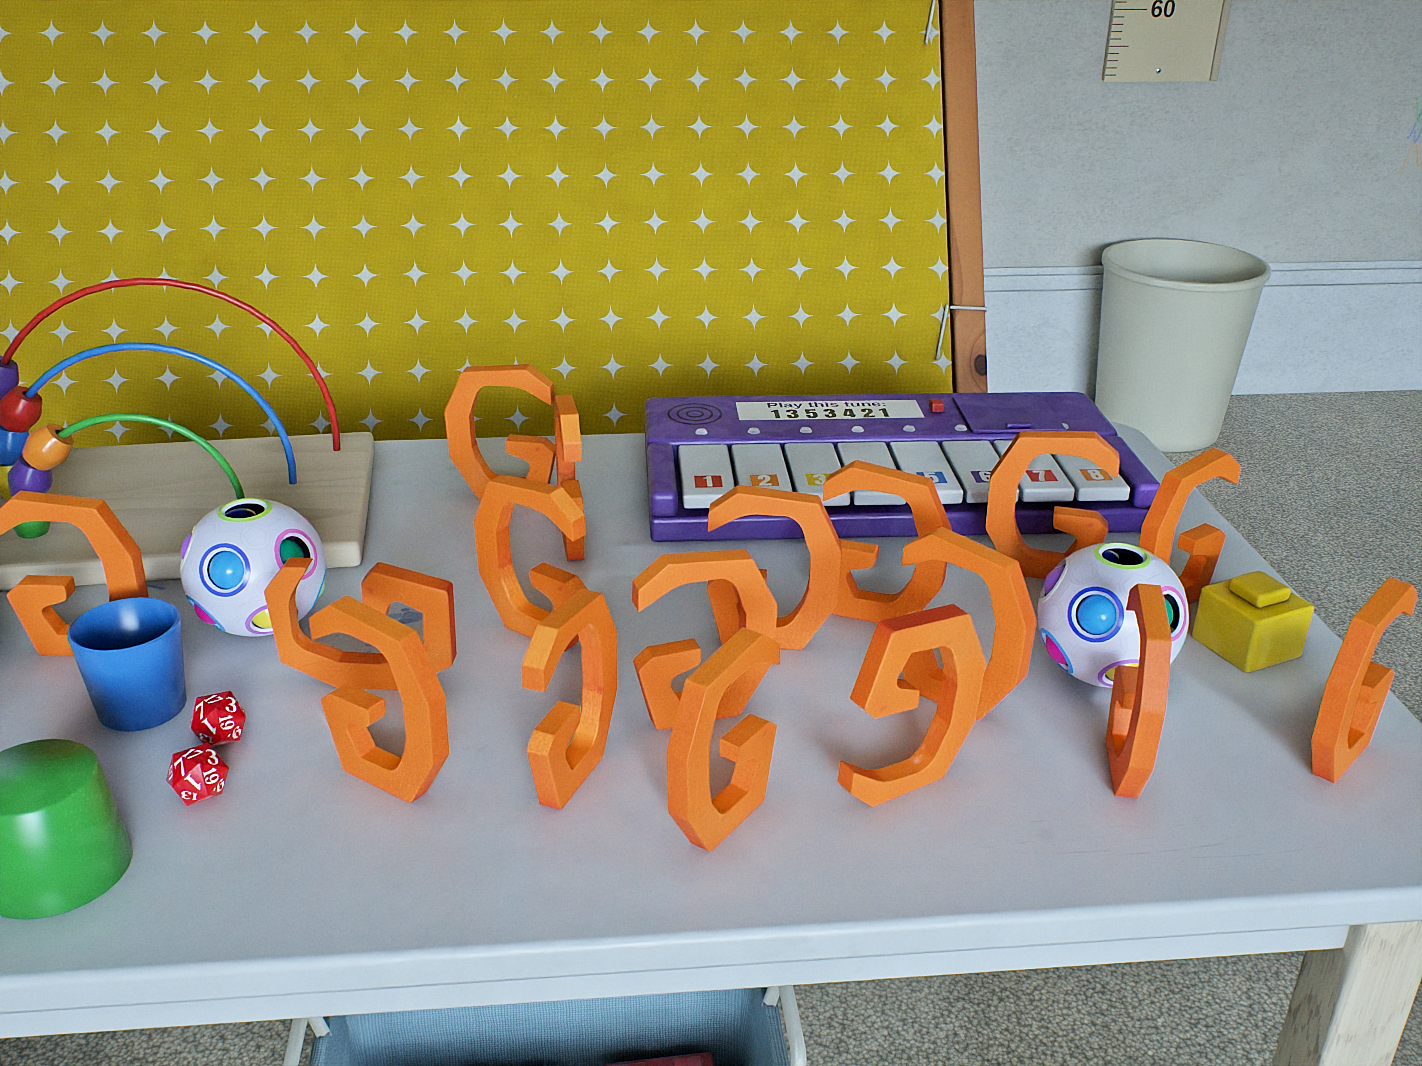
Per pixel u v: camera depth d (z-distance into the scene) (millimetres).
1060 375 2197
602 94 1269
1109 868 545
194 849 549
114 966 493
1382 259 2177
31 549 737
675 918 517
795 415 874
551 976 511
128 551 645
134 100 1228
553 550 777
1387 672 600
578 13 1266
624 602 726
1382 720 638
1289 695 655
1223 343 1943
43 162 1222
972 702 584
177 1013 550
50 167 1223
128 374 1228
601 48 1268
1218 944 590
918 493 668
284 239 1244
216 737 599
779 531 787
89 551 736
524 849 551
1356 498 1904
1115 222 2104
